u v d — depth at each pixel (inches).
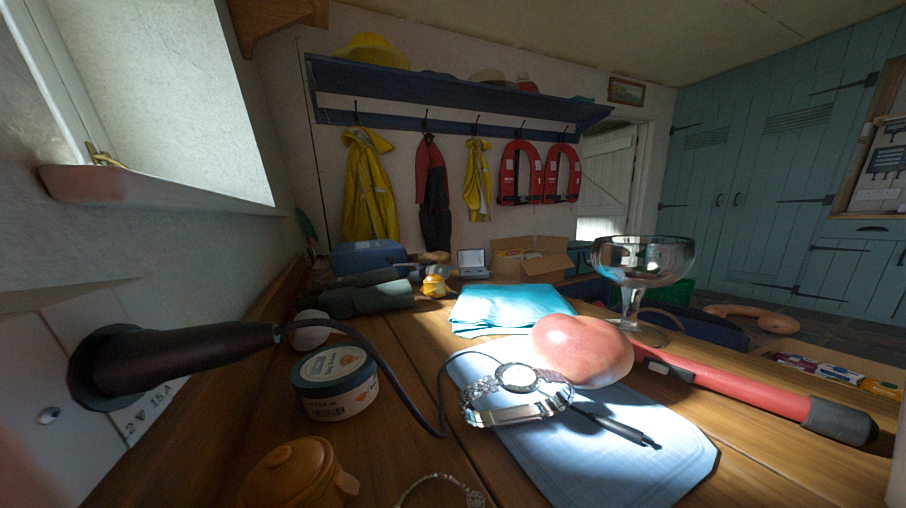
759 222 75.62
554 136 68.60
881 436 6.35
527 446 6.52
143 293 3.69
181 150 22.35
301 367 8.21
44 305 2.51
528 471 5.90
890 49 54.35
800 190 67.96
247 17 27.44
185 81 21.45
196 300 8.31
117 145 20.74
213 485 5.74
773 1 49.12
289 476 4.50
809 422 6.34
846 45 58.58
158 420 5.39
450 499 5.49
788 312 70.68
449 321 13.70
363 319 15.46
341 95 47.18
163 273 7.06
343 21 44.68
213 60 21.83
